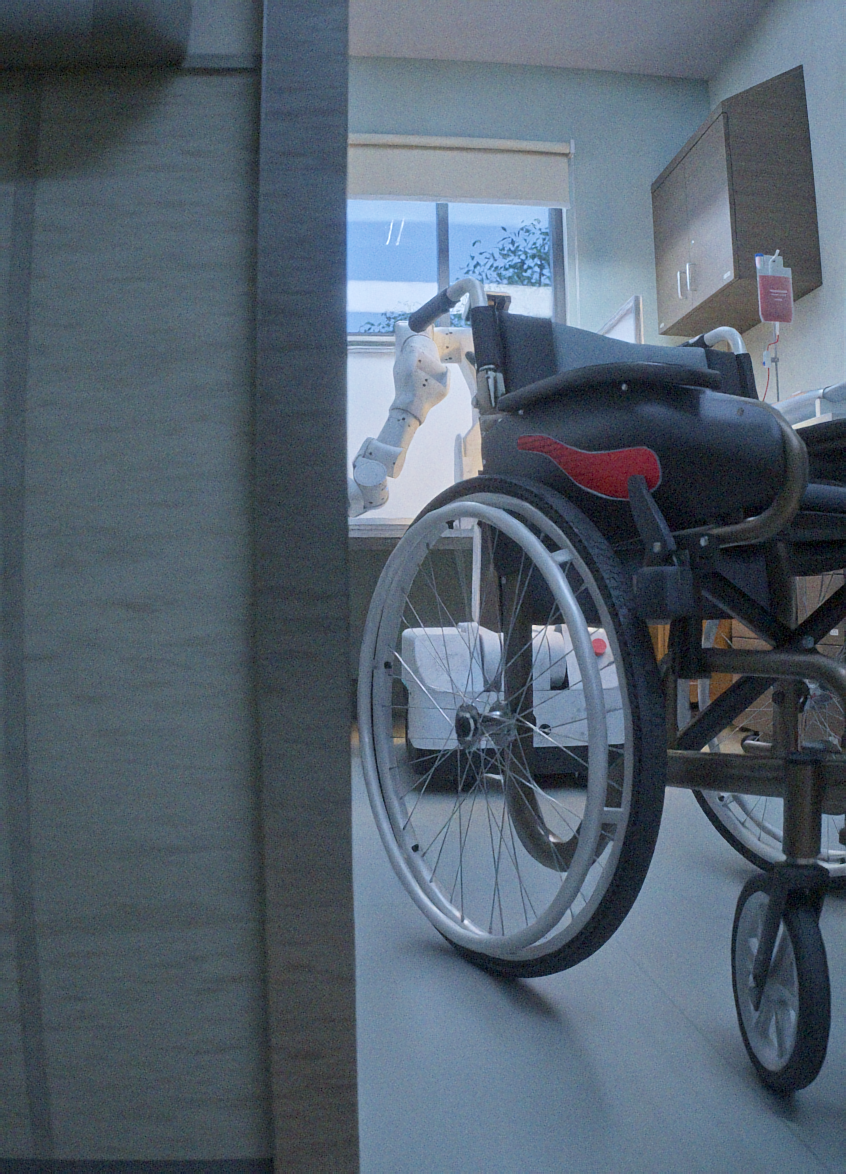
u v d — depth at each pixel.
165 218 0.573
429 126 3.842
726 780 0.881
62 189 0.567
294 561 0.567
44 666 0.562
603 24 3.578
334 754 0.568
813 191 3.155
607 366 0.995
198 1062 0.567
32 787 0.560
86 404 0.567
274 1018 0.561
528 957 1.072
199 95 0.577
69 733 0.563
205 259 0.576
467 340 2.670
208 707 0.572
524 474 1.146
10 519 0.561
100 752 0.565
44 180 0.566
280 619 0.566
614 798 1.022
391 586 1.367
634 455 0.974
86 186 0.569
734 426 0.855
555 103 3.899
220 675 0.573
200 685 0.572
